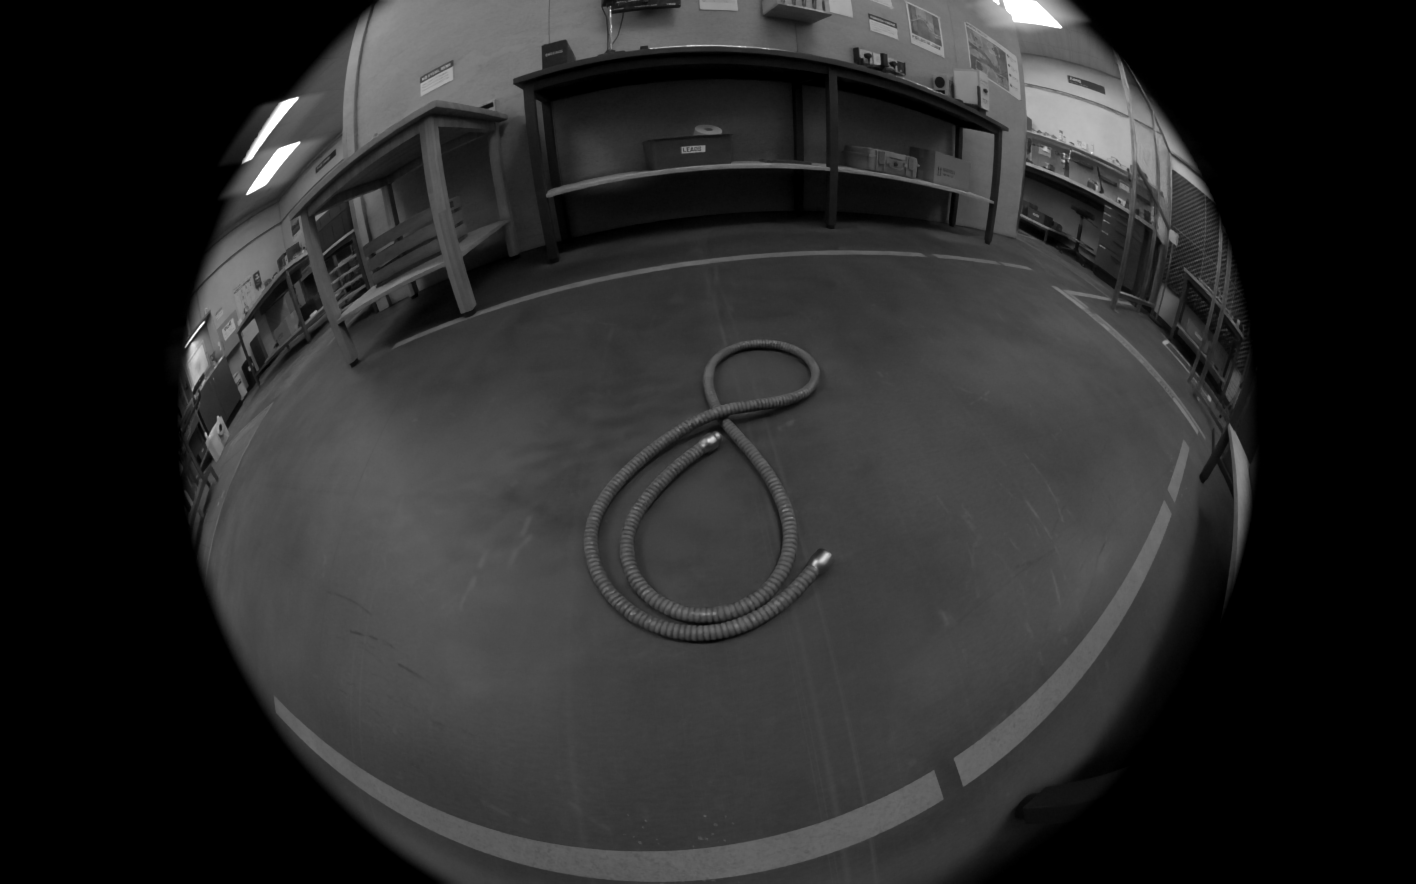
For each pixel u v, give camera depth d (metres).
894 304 0.861
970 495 0.426
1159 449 0.393
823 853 0.127
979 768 0.156
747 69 1.105
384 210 1.070
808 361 0.645
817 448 0.513
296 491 0.435
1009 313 0.873
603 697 0.276
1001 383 0.608
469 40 0.614
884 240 1.366
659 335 0.767
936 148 1.549
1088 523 0.341
